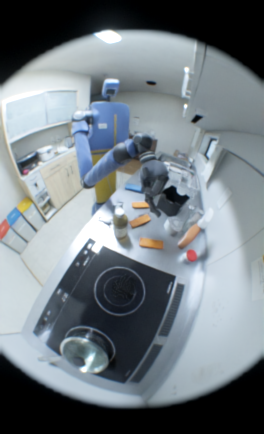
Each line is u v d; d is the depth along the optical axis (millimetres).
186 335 209
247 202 245
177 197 663
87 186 656
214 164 525
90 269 386
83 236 480
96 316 269
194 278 404
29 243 1109
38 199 1096
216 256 354
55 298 272
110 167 422
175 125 2233
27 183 810
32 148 844
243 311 98
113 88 355
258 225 173
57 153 1191
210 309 220
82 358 93
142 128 2680
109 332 234
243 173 278
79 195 1886
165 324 266
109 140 706
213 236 440
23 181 750
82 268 381
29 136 679
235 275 204
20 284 442
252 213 211
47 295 270
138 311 303
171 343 209
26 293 420
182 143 2573
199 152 1245
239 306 121
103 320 263
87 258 413
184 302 332
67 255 406
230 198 370
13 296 251
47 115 597
